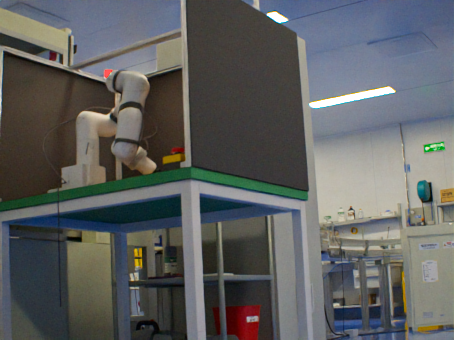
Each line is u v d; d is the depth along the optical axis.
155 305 4.080
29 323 2.856
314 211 3.688
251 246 3.347
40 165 2.724
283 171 2.414
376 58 7.449
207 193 2.040
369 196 10.582
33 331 2.867
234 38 2.270
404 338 5.384
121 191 2.128
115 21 6.109
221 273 2.856
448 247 6.377
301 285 2.471
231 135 2.166
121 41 6.602
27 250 2.915
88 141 2.351
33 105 2.735
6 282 2.432
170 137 2.969
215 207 2.616
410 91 8.751
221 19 2.219
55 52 3.211
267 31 2.472
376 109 9.569
